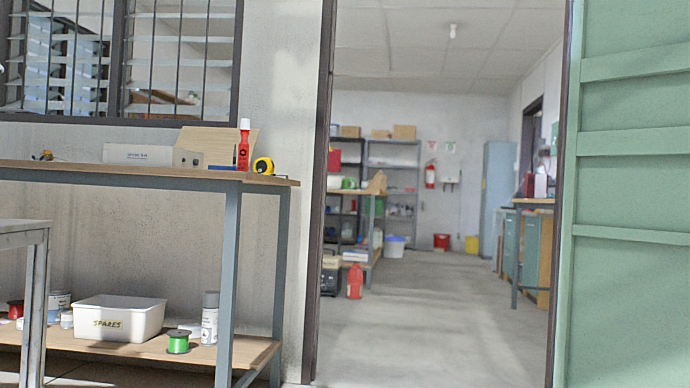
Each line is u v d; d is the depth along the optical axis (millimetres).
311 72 2067
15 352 2226
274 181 1637
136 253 2157
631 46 1767
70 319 1964
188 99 5858
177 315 2129
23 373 1238
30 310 1241
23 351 1238
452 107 8133
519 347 2766
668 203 1660
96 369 2084
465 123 8102
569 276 1859
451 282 4872
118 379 1992
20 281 2228
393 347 2632
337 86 8094
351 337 2773
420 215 8175
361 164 7869
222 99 7209
